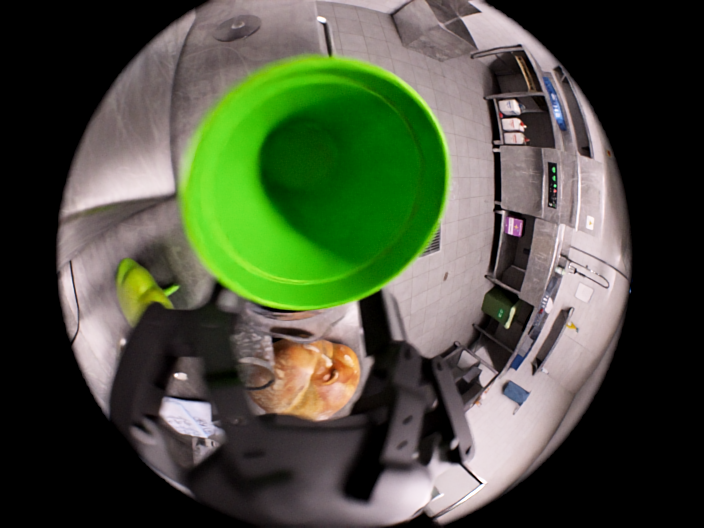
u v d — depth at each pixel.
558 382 1.276
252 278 0.069
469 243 1.857
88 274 0.115
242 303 0.064
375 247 0.089
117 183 0.061
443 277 1.823
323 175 0.122
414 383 0.064
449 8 0.445
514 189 1.530
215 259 0.053
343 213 0.108
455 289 1.990
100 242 0.127
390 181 0.085
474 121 1.434
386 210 0.090
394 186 0.084
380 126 0.067
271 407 0.225
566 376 1.147
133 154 0.075
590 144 0.500
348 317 0.328
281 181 0.116
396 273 0.079
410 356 0.072
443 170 0.056
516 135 1.298
